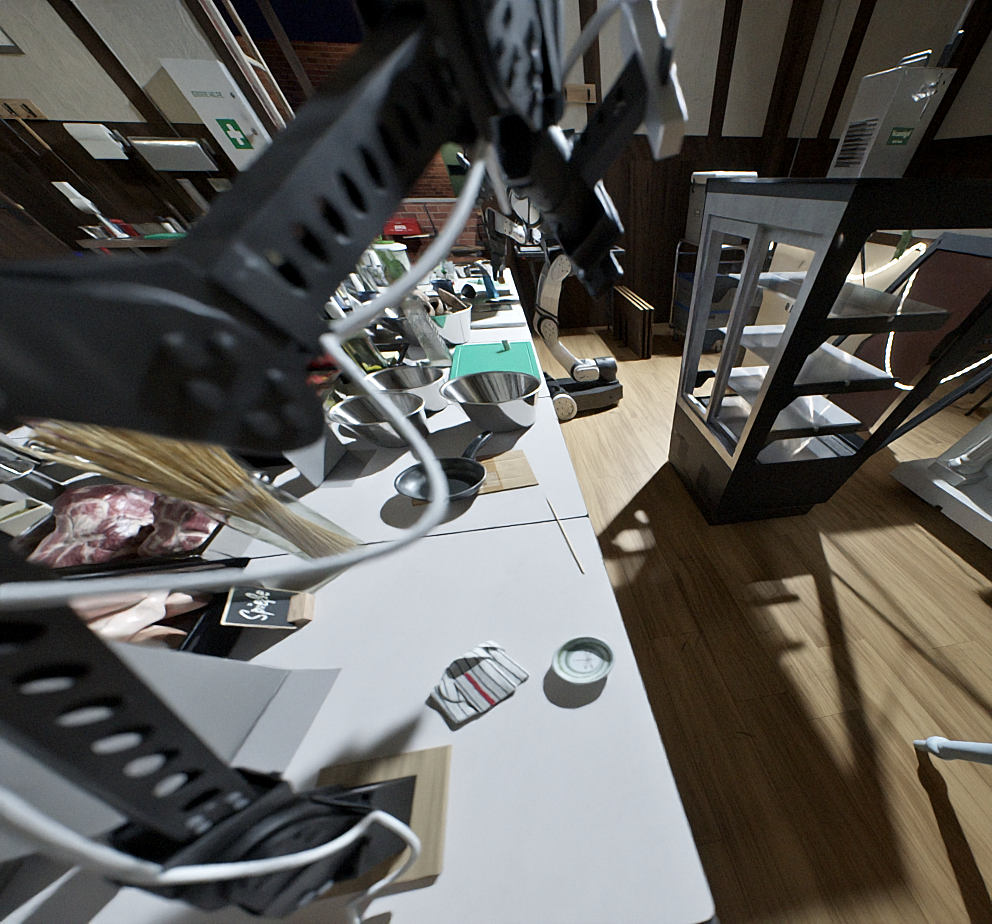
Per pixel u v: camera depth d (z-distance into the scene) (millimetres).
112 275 105
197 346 113
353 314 165
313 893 237
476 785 357
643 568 1452
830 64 2451
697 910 296
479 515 641
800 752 988
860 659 1181
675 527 1623
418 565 558
